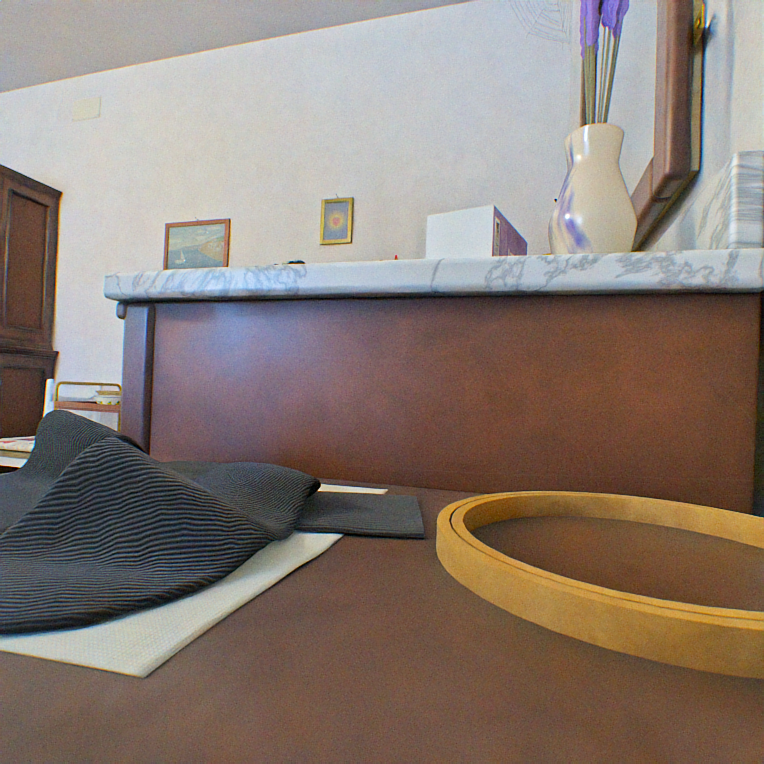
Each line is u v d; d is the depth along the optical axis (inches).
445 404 13.79
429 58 89.05
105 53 104.33
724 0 15.96
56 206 112.44
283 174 96.96
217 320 15.91
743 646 4.04
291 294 14.71
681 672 4.08
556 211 15.44
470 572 5.76
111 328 108.33
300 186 95.86
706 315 12.01
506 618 5.02
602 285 12.20
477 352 13.57
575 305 12.87
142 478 6.39
